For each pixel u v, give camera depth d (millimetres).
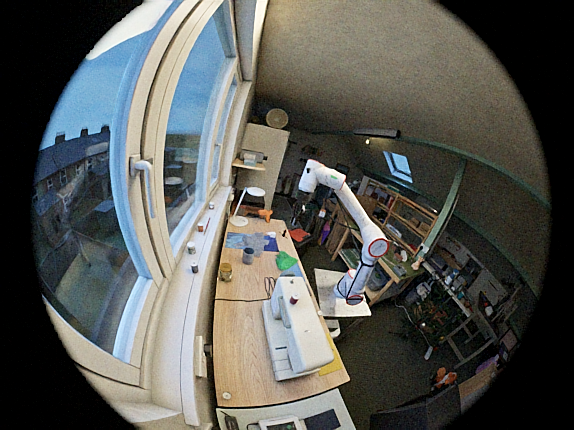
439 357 719
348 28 260
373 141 3249
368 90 822
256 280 847
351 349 1082
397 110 904
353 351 1059
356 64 550
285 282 552
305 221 3528
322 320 697
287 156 4578
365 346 1112
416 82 421
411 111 779
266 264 993
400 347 1049
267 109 2534
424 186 2600
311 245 2648
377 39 262
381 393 552
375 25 176
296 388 340
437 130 766
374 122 1492
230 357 408
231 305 646
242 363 401
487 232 1106
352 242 2592
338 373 417
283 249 1194
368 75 619
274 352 438
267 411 221
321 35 368
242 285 782
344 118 1843
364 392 607
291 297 463
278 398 286
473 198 1271
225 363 376
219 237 1161
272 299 623
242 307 658
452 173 1541
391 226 2362
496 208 767
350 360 962
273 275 922
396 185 3843
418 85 435
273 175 2213
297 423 162
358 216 782
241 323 576
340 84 903
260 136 1882
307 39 427
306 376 399
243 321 589
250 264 946
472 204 1348
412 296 1678
